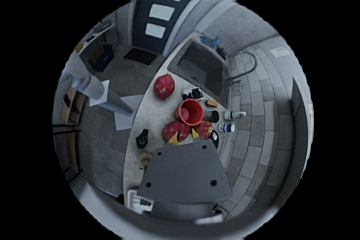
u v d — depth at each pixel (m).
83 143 0.504
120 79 0.871
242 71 0.493
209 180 0.053
